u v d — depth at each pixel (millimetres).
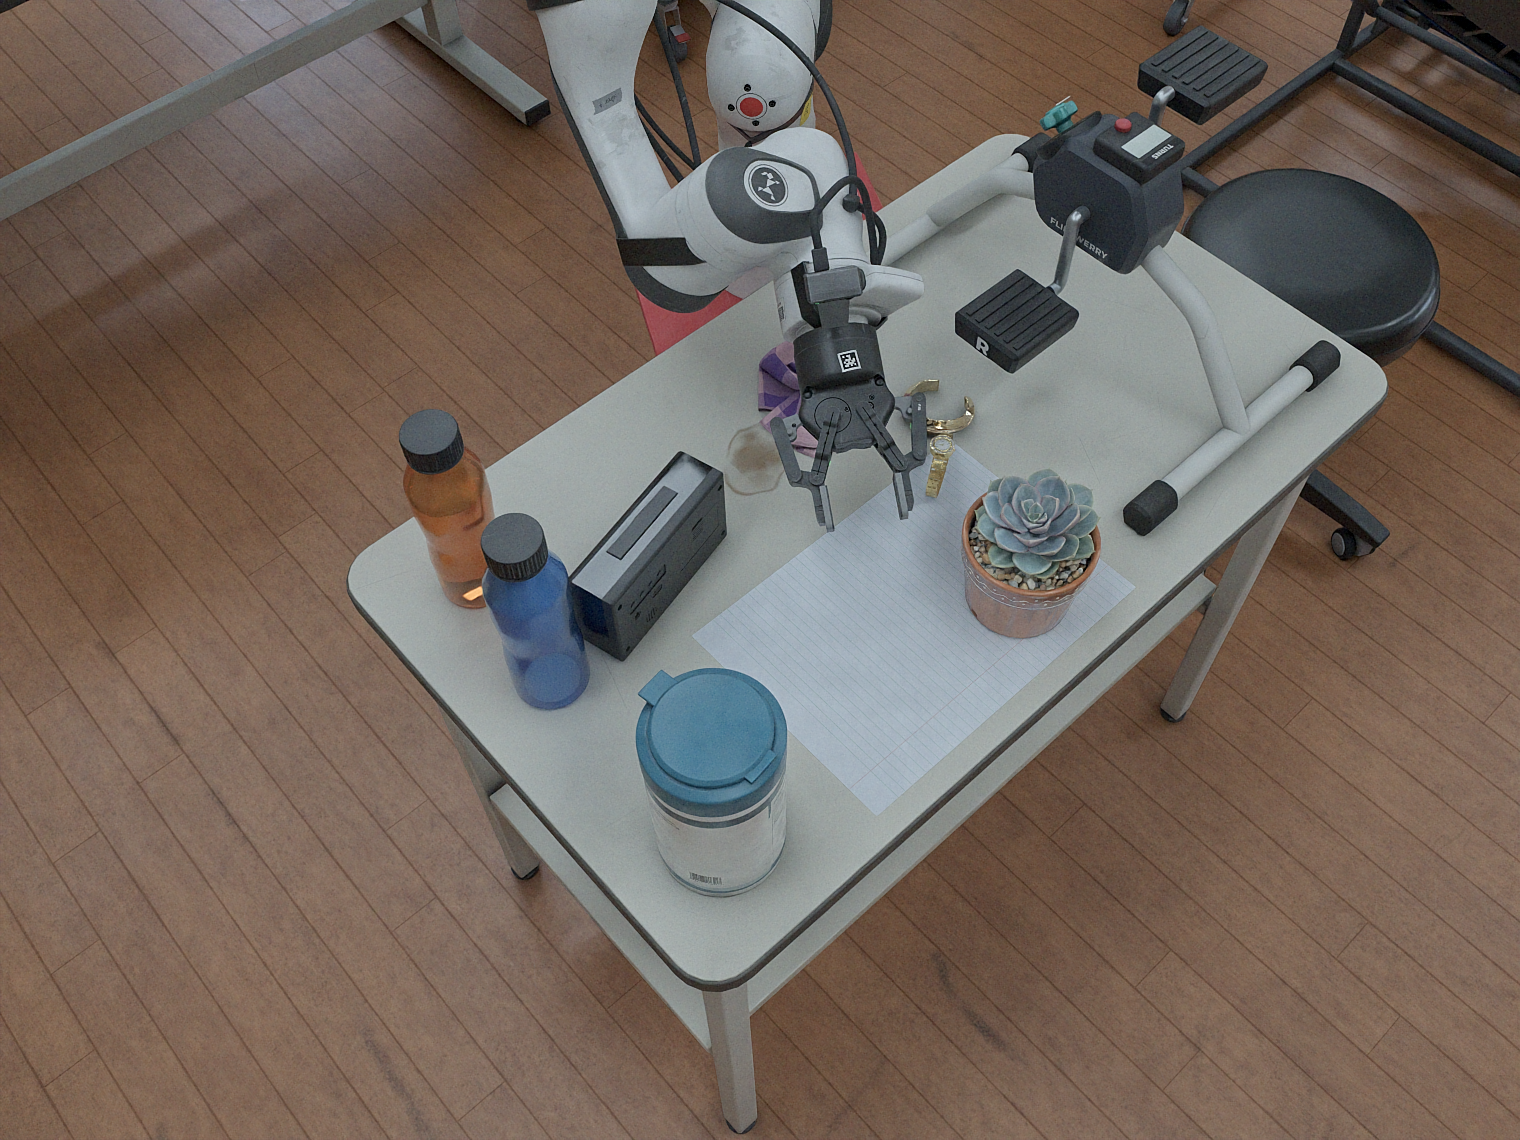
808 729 1190
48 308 2510
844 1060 1754
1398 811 1931
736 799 953
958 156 2706
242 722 2032
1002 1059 1752
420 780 1977
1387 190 2643
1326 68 2793
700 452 1360
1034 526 1150
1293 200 1902
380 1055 1763
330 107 2817
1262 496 1323
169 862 1911
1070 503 1174
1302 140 2726
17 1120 1719
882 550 1293
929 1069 1746
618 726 1194
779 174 1138
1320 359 1373
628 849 1132
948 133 2745
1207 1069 1740
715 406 1393
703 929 1094
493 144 2744
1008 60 2873
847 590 1269
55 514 2248
